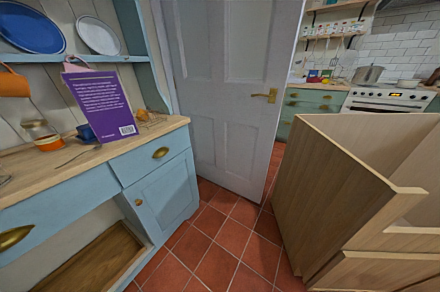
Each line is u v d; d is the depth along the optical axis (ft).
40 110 1.959
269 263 2.982
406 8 4.625
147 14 2.785
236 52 2.615
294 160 2.805
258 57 2.459
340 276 1.988
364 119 2.763
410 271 1.795
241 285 2.697
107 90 1.660
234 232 3.541
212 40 2.692
